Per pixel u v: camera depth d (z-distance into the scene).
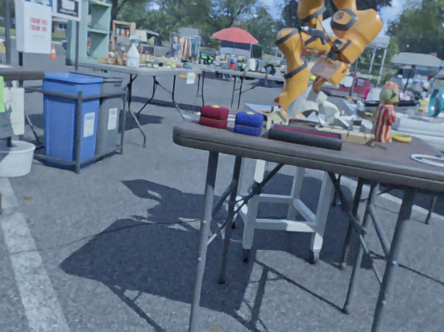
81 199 2.457
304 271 1.941
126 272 1.737
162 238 2.085
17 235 1.934
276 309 1.615
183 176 3.160
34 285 1.572
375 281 1.938
